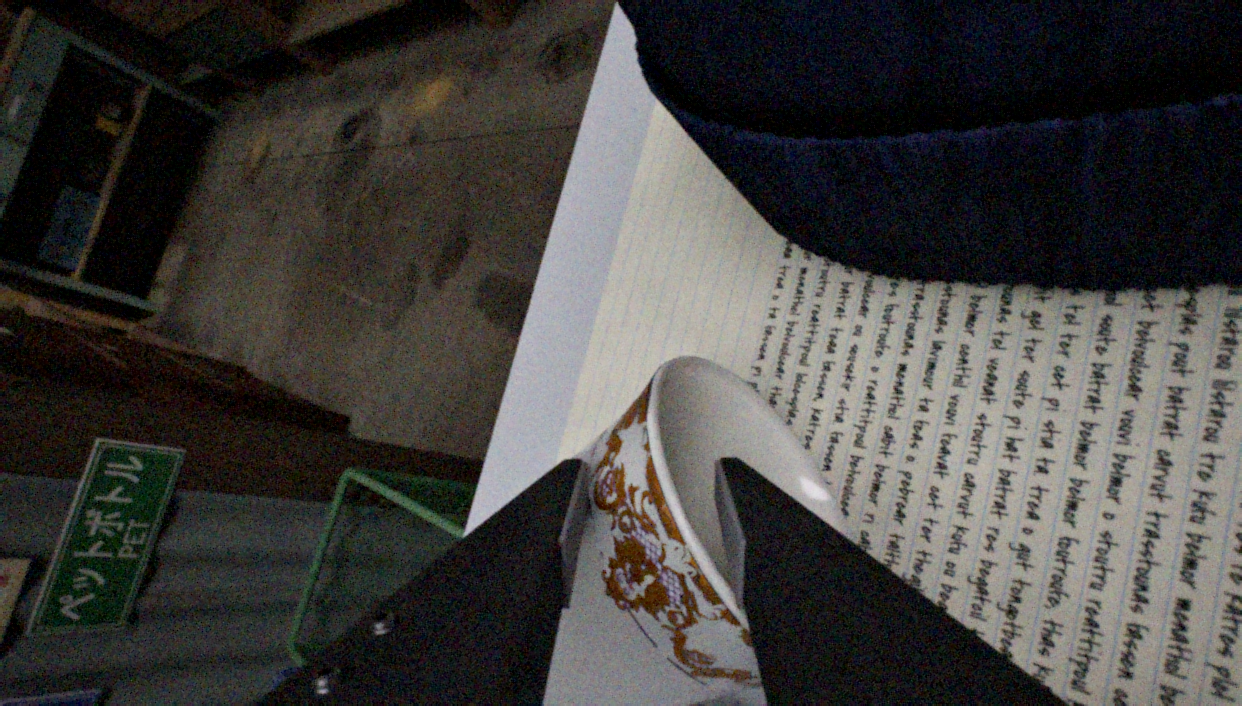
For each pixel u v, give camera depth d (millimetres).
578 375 250
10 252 2911
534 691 80
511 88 1730
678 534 117
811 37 104
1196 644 129
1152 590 135
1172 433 139
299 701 67
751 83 122
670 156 249
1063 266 143
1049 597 145
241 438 729
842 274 194
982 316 168
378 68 2264
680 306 228
